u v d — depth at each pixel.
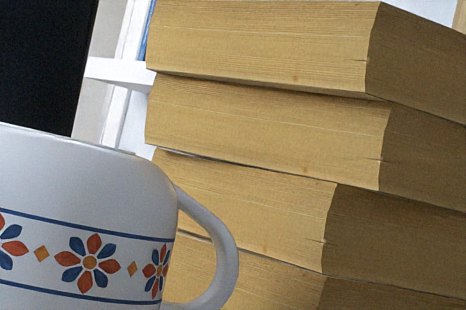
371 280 0.511
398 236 0.517
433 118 0.514
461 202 0.534
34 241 0.381
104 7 7.438
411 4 2.079
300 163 0.529
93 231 0.388
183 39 0.590
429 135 0.513
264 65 0.536
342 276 0.501
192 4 0.591
